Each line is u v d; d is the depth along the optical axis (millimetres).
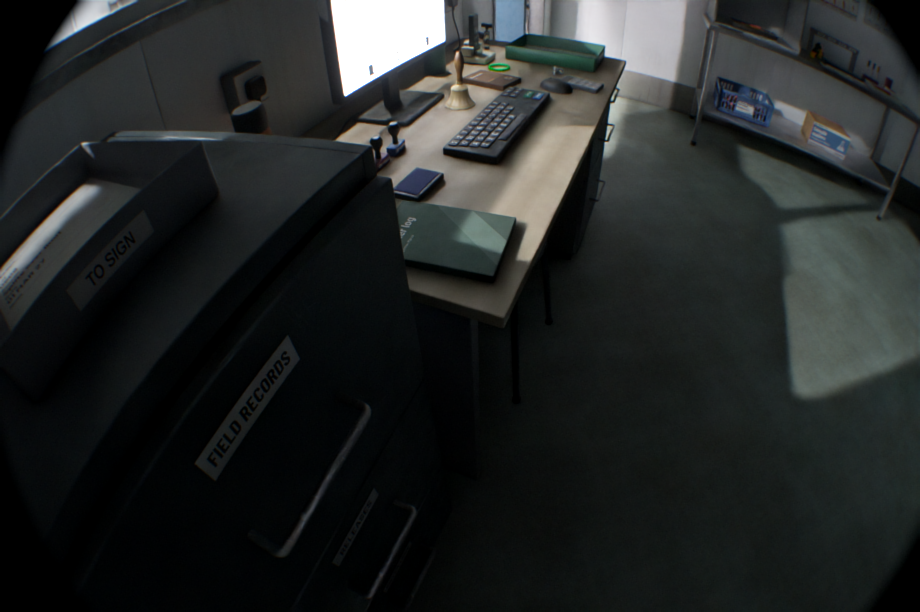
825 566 879
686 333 1537
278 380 314
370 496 545
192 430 237
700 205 2099
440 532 1048
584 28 2807
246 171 367
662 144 2555
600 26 2746
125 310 251
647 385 1396
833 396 1297
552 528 1097
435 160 924
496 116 1034
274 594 361
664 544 1036
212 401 252
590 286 1705
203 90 727
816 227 2024
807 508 1029
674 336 1530
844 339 1477
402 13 939
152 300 257
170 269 278
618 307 1630
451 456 1137
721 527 1045
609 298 1661
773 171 2431
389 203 406
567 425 1313
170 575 219
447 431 1028
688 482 1156
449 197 826
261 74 807
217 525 270
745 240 1913
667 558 1006
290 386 335
